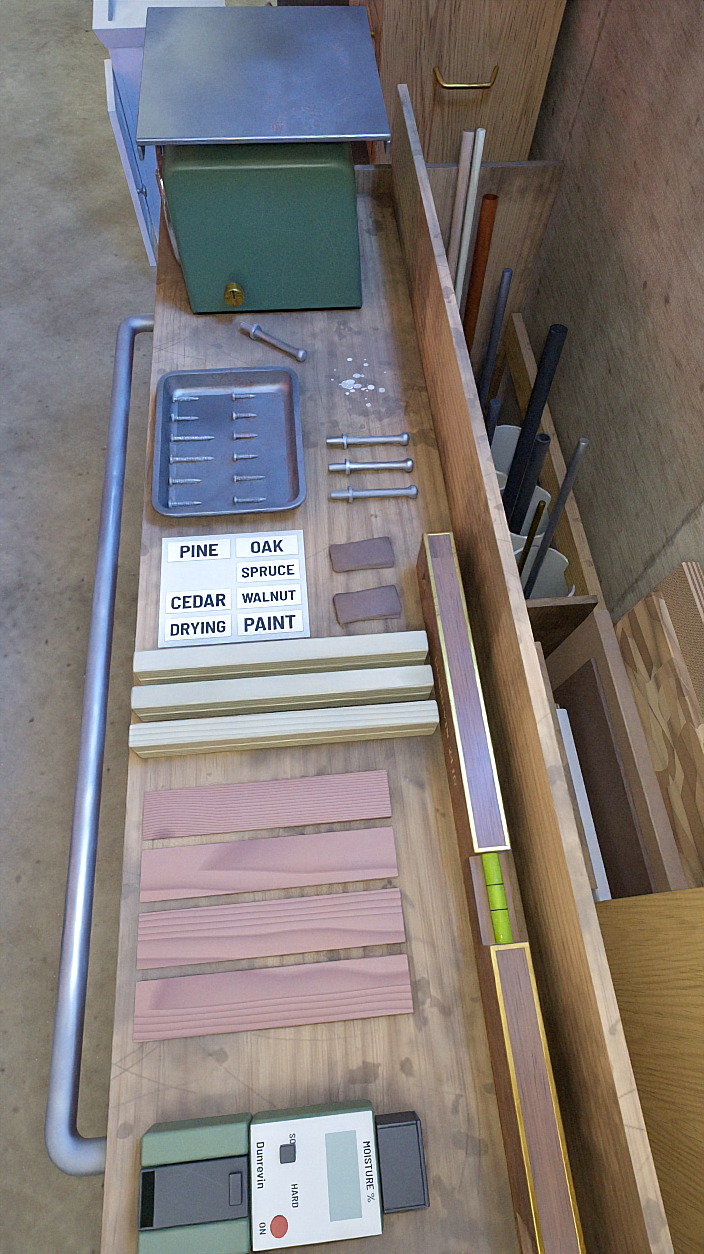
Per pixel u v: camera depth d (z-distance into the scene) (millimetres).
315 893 509
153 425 705
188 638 597
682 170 659
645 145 723
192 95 613
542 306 1051
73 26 2754
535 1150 396
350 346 765
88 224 2203
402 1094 454
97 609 641
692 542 687
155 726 523
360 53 655
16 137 2403
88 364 1929
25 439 1802
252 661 550
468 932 500
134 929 494
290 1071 458
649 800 664
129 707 1481
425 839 529
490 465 543
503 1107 437
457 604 556
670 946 538
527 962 440
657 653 672
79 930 520
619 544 848
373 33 888
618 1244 370
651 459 756
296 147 644
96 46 2691
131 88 1731
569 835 417
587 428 918
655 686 676
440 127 949
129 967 483
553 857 432
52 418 1836
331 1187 407
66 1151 459
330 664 569
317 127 597
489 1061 464
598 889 701
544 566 969
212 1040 465
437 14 832
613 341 826
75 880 534
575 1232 380
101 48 2686
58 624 1564
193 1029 465
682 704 635
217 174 636
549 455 965
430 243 670
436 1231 423
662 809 662
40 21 2763
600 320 857
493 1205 430
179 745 525
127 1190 428
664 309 708
